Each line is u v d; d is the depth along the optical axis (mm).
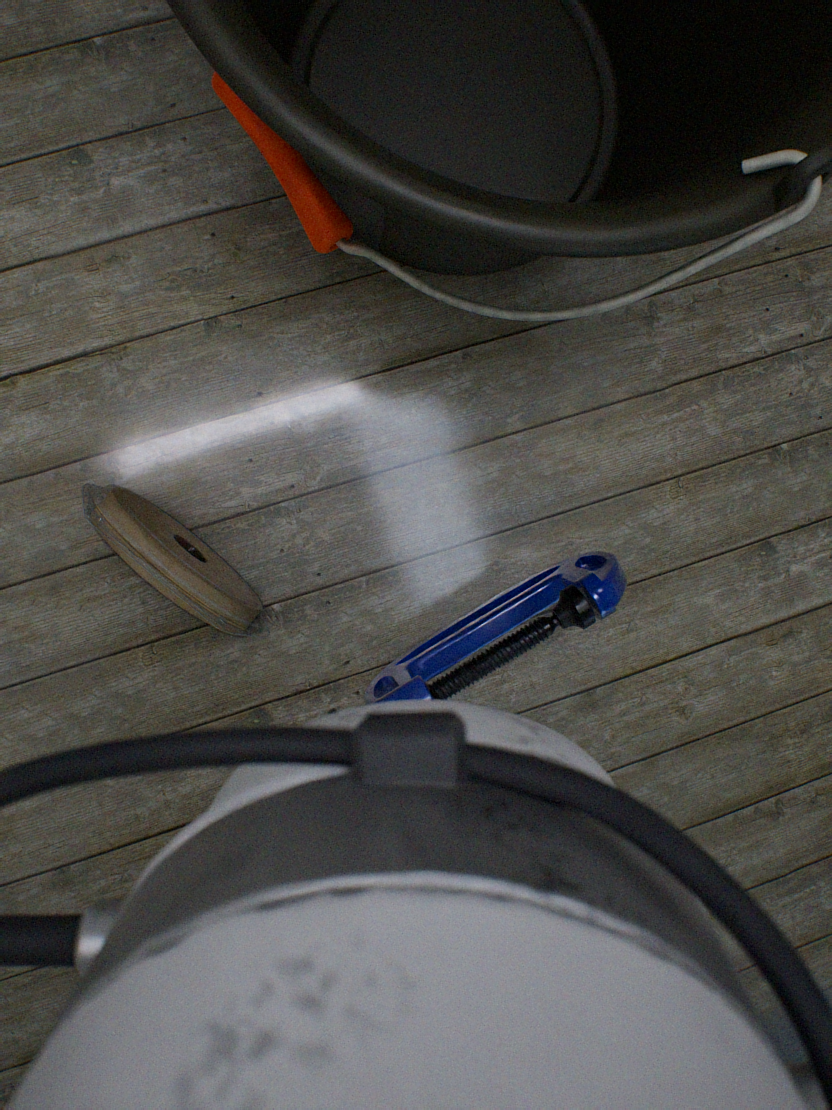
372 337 498
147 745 86
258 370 490
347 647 510
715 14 405
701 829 552
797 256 532
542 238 270
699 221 277
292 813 77
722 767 551
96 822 497
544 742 126
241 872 70
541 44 493
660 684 540
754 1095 53
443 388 506
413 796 77
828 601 553
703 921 80
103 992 63
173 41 470
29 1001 499
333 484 501
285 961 56
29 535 479
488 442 513
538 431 517
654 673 539
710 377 530
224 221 481
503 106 493
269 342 490
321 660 508
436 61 485
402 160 273
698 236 279
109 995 62
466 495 513
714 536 538
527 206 276
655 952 65
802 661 553
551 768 80
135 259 476
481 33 488
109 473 483
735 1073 54
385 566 510
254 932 60
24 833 491
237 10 263
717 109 389
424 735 80
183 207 478
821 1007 72
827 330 538
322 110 265
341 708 512
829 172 274
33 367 473
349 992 52
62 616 485
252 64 254
